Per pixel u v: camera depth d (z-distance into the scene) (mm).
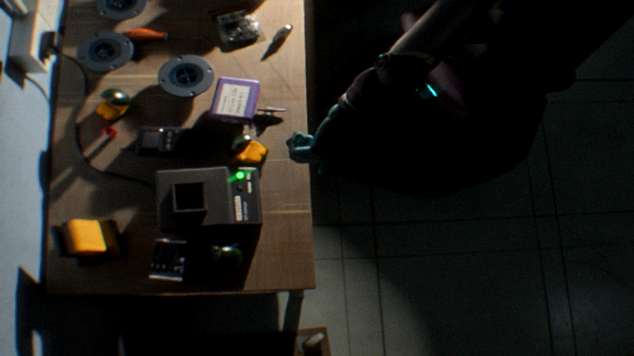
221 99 1242
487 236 2104
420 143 1917
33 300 1102
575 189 2196
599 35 1240
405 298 2004
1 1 1025
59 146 1227
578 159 2234
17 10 1059
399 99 1140
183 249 1145
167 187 1178
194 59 1298
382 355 1935
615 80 2358
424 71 1106
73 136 1238
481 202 2140
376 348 1940
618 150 2265
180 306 1909
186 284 1172
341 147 1152
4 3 1037
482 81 1471
